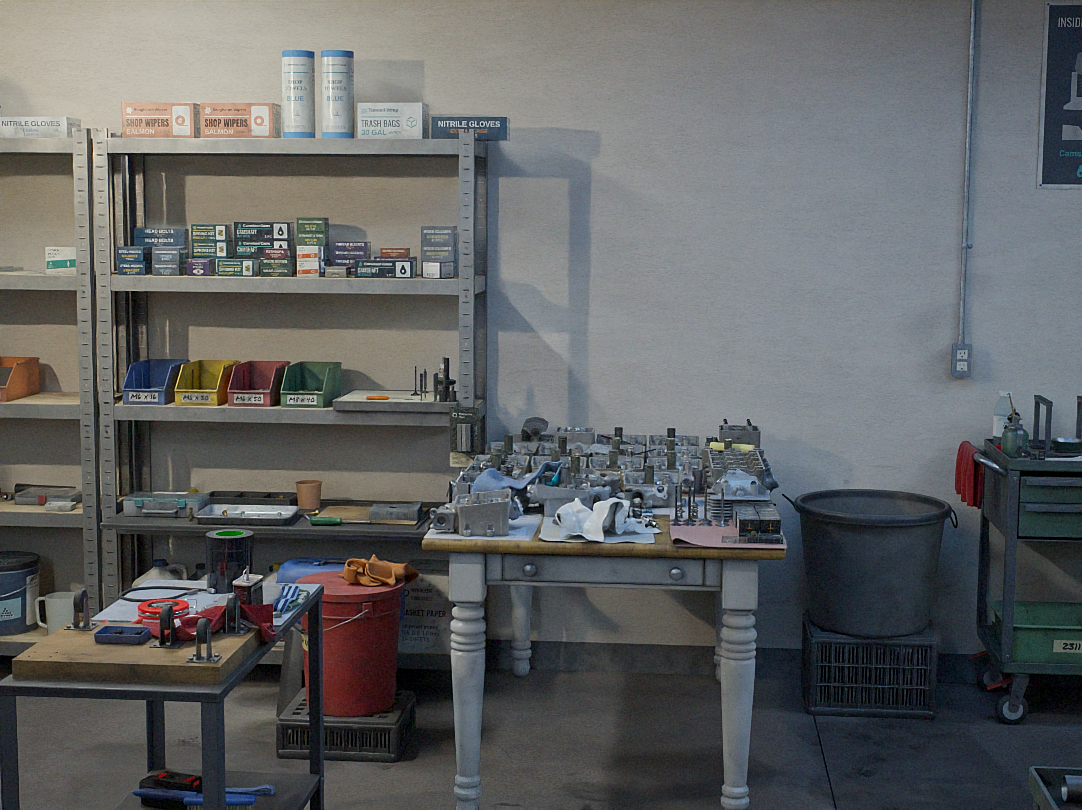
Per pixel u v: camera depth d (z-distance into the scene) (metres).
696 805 4.384
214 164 5.558
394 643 4.790
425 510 5.430
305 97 5.214
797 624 5.565
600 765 4.691
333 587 4.729
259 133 5.235
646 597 5.601
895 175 5.360
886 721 5.111
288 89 5.209
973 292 5.382
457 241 5.515
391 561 5.207
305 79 5.208
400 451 5.618
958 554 5.488
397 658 5.329
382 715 4.753
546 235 5.485
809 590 5.243
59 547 5.769
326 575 4.881
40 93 5.583
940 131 5.331
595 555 4.139
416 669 5.645
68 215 5.624
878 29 5.310
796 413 5.481
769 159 5.390
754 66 5.359
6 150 5.247
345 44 5.470
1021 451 4.983
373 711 4.752
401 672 5.608
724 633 4.113
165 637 3.370
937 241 5.373
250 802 3.746
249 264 5.253
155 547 5.737
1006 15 5.269
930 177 5.351
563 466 4.465
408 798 4.420
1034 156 5.313
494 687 5.441
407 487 5.630
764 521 4.154
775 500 5.521
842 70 5.336
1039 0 5.255
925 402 5.438
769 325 5.454
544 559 4.147
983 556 5.437
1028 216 5.337
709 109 5.389
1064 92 5.278
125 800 3.895
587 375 5.529
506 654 5.665
